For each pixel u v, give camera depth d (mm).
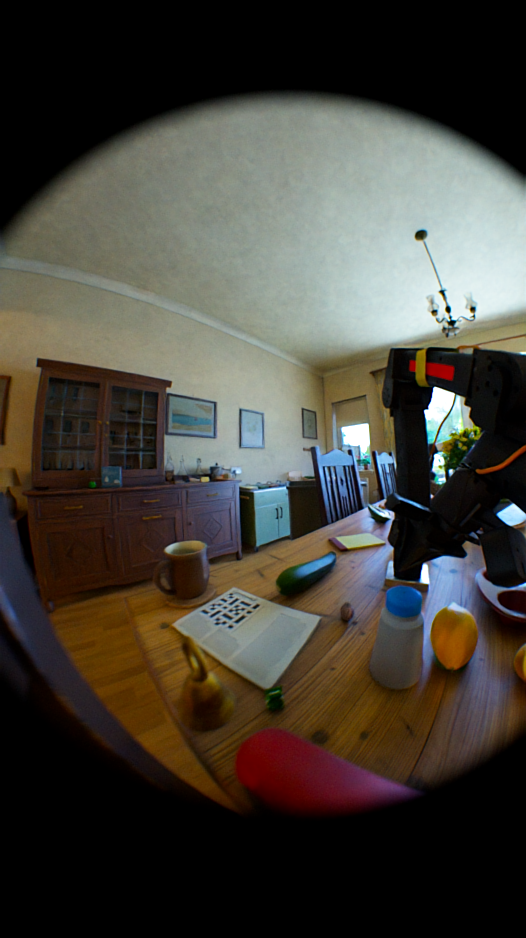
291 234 1435
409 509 208
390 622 183
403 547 249
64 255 1113
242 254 1618
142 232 1200
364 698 157
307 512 1385
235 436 2786
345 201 1115
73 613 999
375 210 1161
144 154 592
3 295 894
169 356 2169
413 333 2869
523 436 130
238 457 2803
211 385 2557
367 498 3651
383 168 810
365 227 1330
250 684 183
